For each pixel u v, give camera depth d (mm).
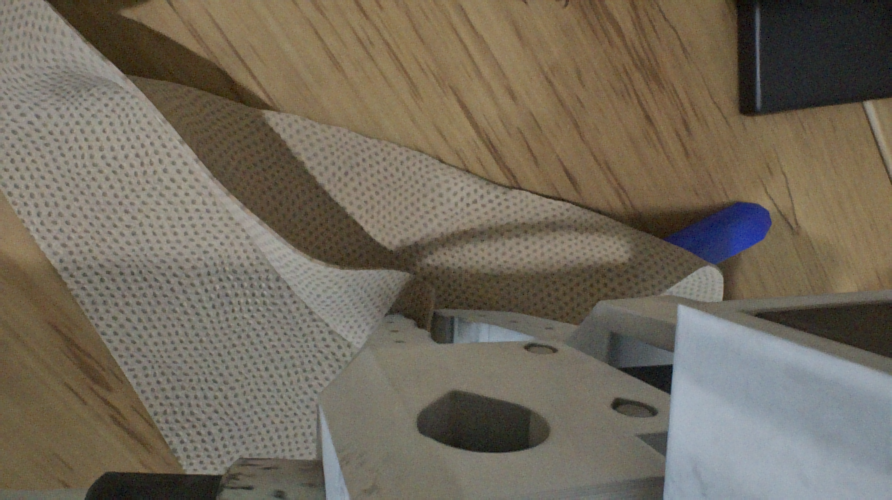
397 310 140
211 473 138
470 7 145
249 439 140
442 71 145
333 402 71
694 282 159
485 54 148
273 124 127
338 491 59
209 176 97
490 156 153
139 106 122
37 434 127
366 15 138
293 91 135
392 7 139
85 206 123
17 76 104
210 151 116
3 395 124
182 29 125
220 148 119
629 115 165
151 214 127
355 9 137
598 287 143
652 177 170
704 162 176
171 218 128
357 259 140
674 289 161
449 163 149
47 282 123
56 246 122
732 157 179
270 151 127
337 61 137
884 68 183
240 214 103
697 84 171
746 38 169
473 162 151
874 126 198
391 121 143
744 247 165
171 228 129
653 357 99
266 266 136
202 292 133
